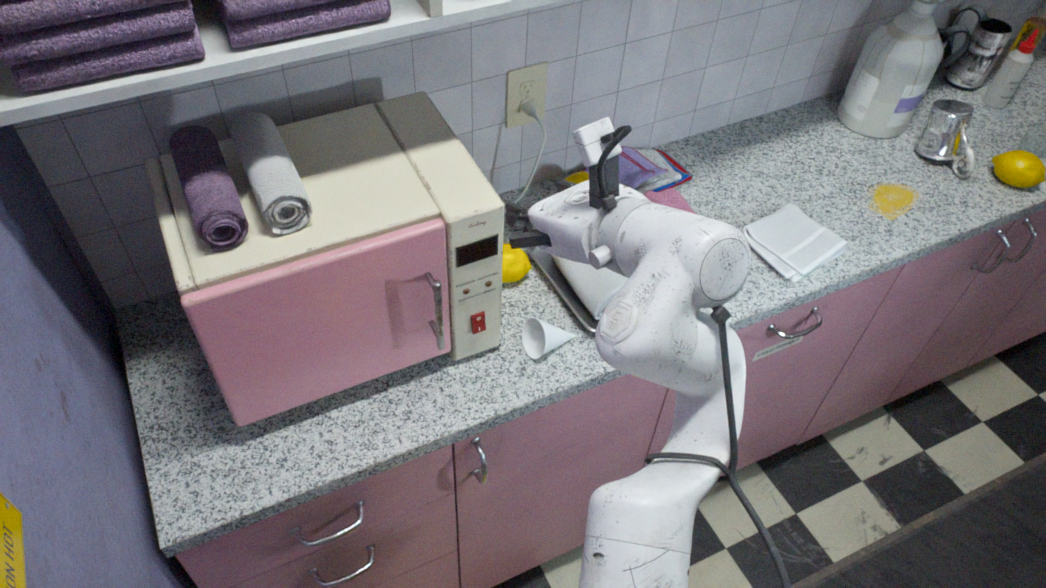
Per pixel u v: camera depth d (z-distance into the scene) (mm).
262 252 1026
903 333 1903
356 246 1039
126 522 1056
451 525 1537
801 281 1479
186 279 991
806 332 1527
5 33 792
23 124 1106
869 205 1625
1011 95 1838
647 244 672
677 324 634
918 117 1836
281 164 1050
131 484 1160
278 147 1079
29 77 836
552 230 778
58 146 1150
